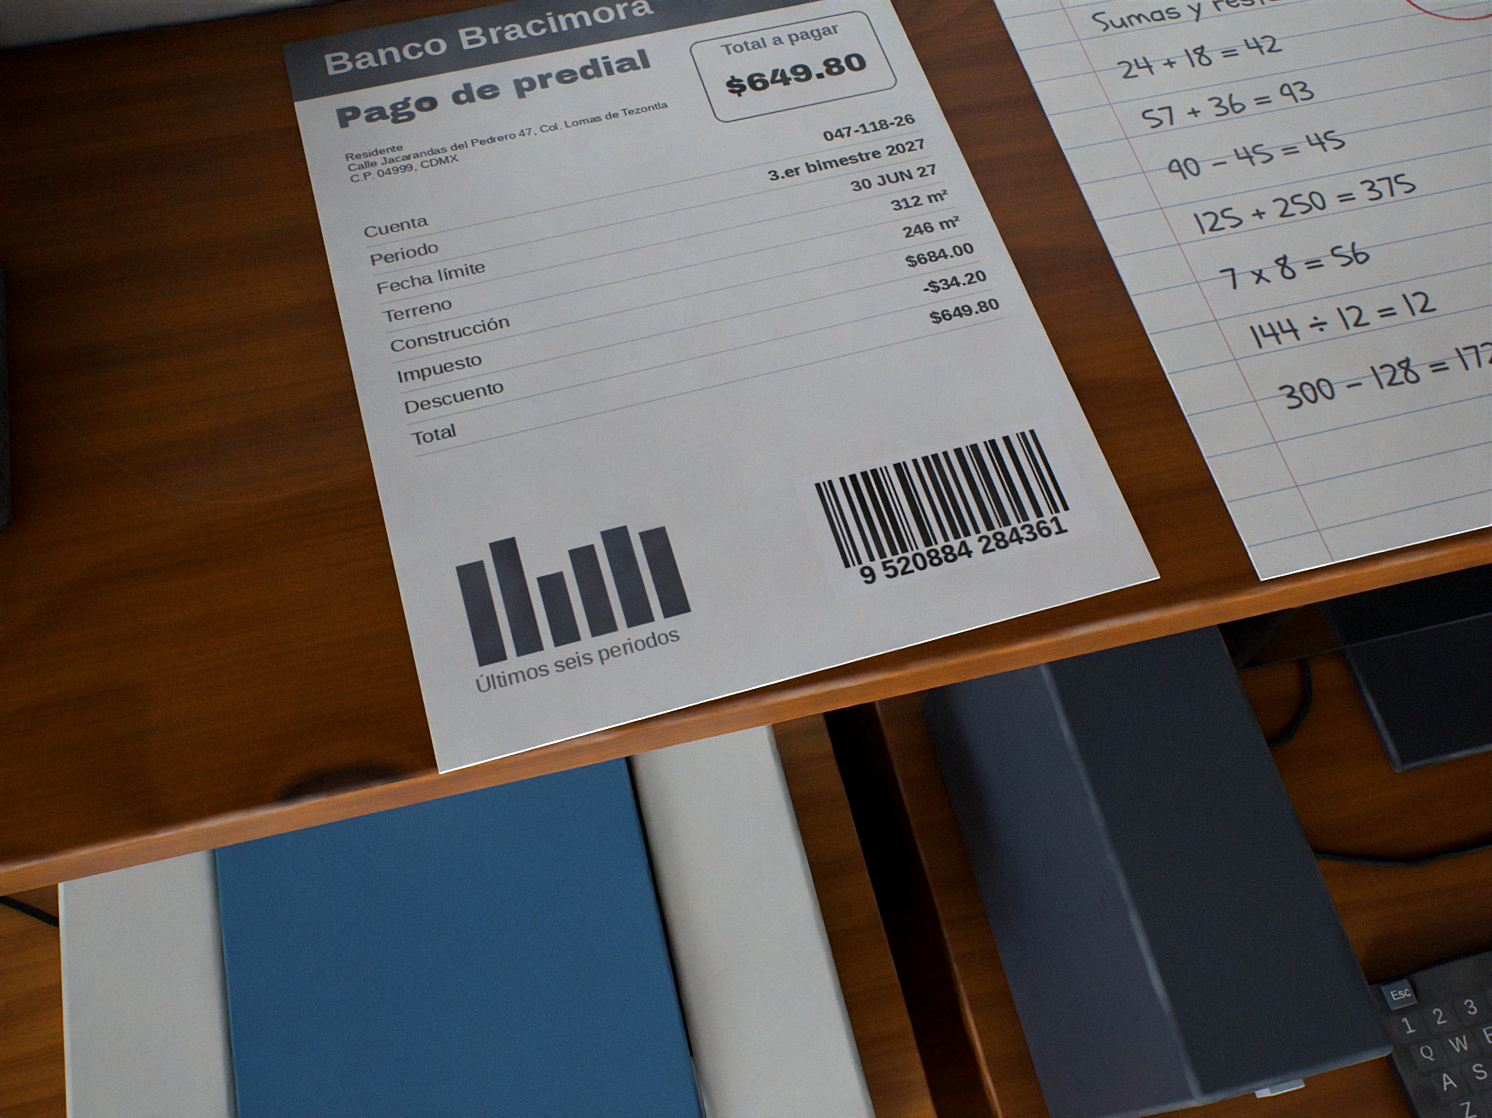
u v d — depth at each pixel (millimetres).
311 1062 736
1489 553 430
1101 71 494
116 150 464
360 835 788
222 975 764
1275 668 1026
